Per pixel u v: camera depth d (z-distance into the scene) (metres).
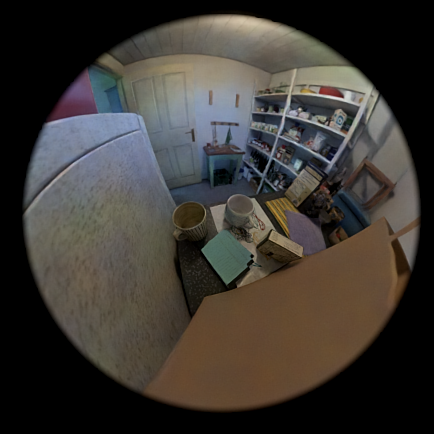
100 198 0.066
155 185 0.259
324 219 0.300
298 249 0.185
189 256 0.253
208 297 0.175
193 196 1.671
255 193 1.805
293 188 0.382
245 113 1.111
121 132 0.089
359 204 0.225
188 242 0.279
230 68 0.473
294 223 0.328
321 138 0.483
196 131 1.107
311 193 0.312
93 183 0.054
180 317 0.149
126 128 0.100
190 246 0.272
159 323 0.084
